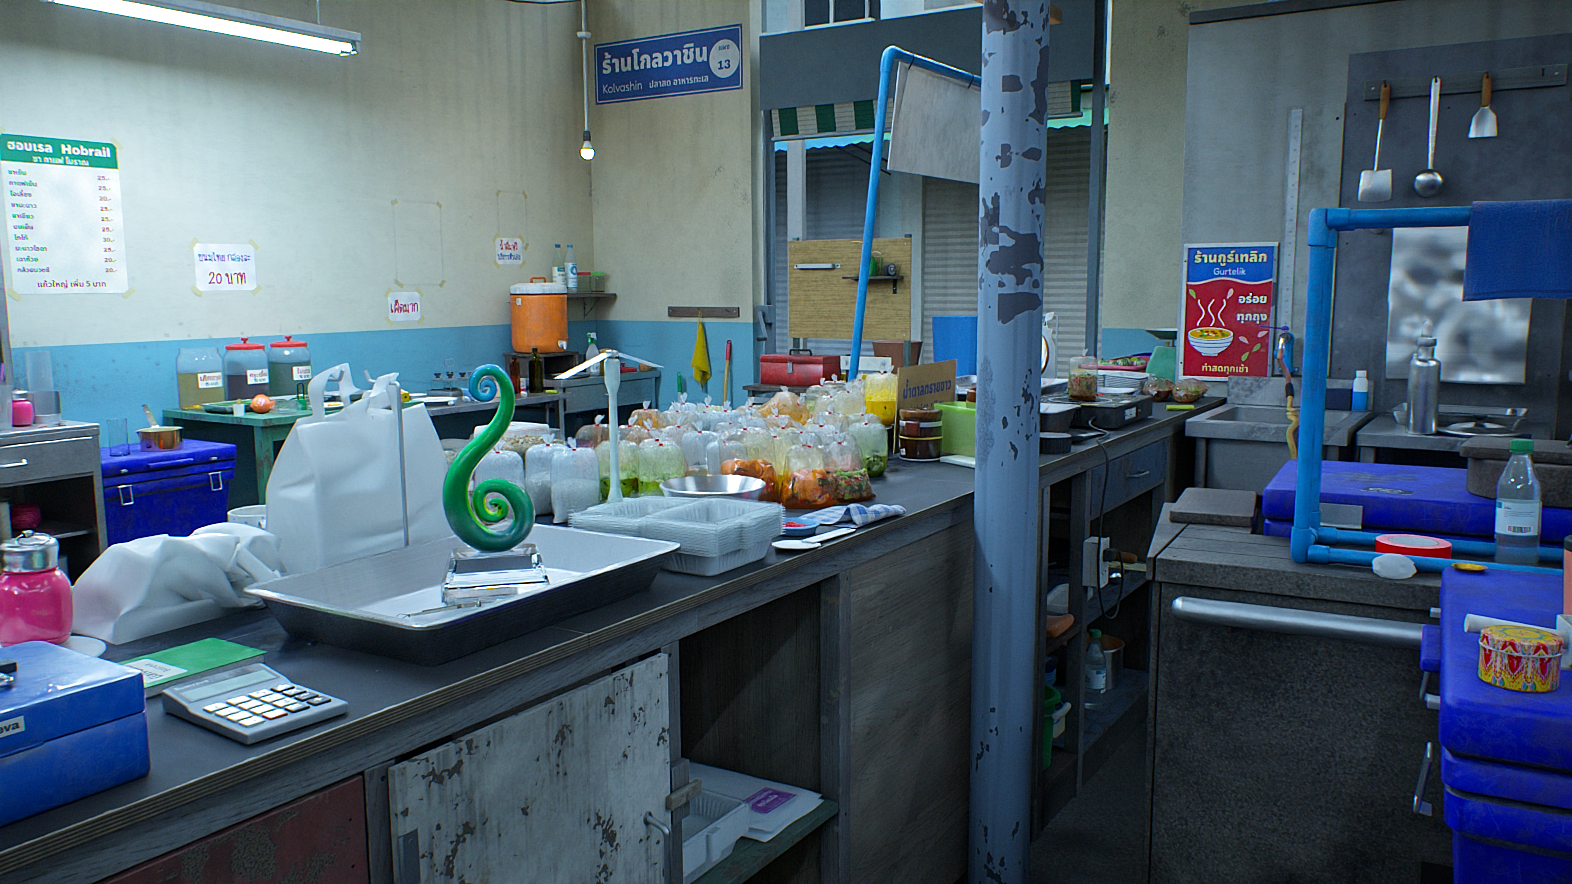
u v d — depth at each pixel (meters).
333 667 1.316
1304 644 2.101
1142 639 3.809
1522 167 3.649
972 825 2.386
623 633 1.489
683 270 7.230
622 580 1.561
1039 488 2.748
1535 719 1.241
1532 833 1.264
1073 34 5.783
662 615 1.554
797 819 1.975
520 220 7.037
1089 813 3.054
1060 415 3.192
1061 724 3.315
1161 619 2.215
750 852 1.862
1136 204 5.738
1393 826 2.069
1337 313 3.974
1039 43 2.144
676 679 1.621
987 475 2.264
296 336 5.836
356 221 6.080
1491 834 1.283
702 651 2.216
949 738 2.428
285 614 1.412
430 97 6.418
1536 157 3.626
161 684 1.234
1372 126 3.852
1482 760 1.279
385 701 1.208
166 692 1.173
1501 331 3.648
